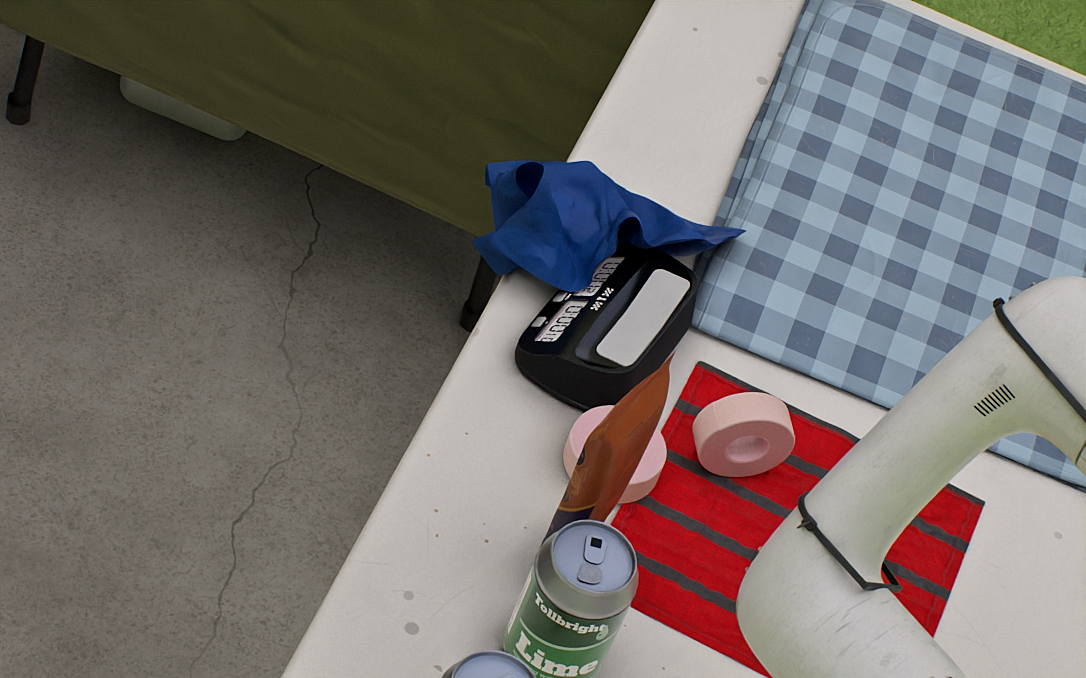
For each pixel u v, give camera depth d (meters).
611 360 1.651
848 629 1.233
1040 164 1.946
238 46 2.431
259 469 2.494
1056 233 1.896
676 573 1.592
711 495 1.643
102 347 2.551
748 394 1.621
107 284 2.610
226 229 2.703
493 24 2.304
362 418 2.569
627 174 1.836
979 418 1.224
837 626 1.234
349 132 2.452
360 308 2.671
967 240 1.866
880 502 1.239
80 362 2.531
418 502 1.584
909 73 1.981
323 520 2.470
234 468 2.487
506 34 2.305
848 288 1.800
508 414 1.652
